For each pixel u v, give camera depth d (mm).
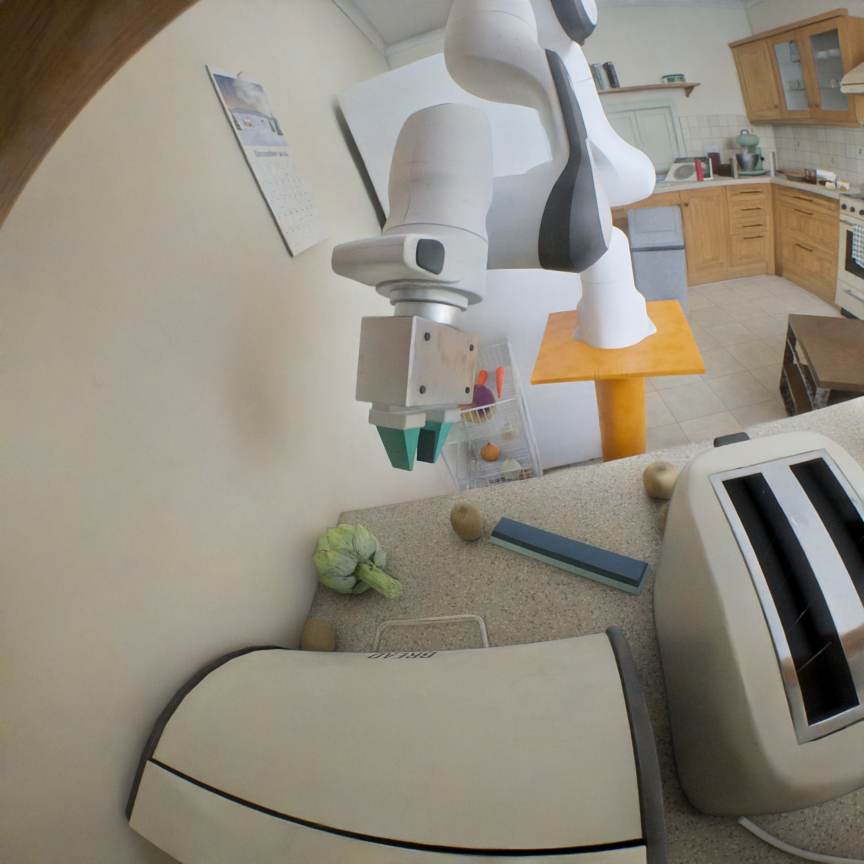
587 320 767
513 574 444
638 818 110
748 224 2322
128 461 290
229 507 407
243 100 505
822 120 1325
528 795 139
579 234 288
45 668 157
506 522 488
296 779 169
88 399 257
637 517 441
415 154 249
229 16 439
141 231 322
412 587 475
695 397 1827
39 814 90
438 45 2160
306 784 166
